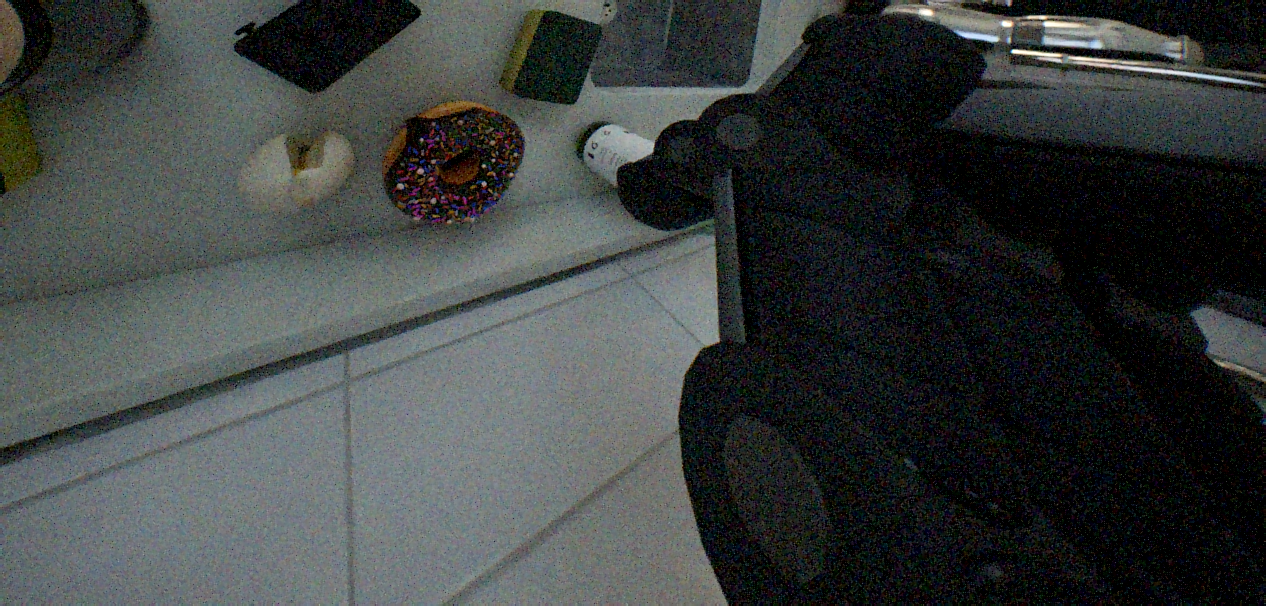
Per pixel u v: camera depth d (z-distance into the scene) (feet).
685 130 0.256
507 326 0.630
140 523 0.355
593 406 0.515
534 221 0.871
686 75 1.860
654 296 0.744
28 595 0.308
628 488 0.428
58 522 0.349
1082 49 1.215
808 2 1.717
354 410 0.474
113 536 0.345
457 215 0.686
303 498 0.386
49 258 0.528
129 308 0.522
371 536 0.365
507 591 0.341
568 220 0.893
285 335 0.513
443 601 0.330
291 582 0.331
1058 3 13.142
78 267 0.543
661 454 0.467
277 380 0.499
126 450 0.408
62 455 0.397
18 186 0.511
